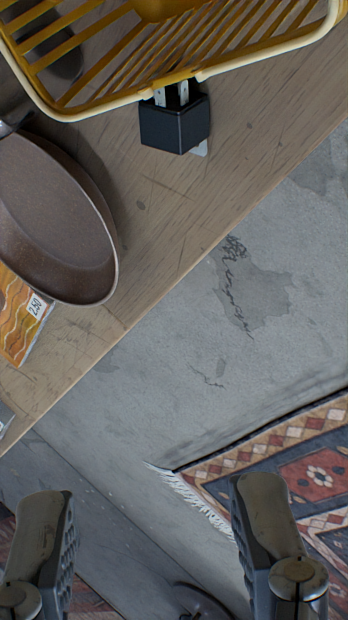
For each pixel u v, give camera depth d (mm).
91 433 2681
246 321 1783
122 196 518
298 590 155
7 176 574
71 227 568
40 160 537
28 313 680
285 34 270
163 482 2597
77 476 3021
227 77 403
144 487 2714
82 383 2474
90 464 2865
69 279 601
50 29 367
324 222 1453
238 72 397
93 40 441
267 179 433
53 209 566
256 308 1733
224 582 2857
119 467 2728
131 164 492
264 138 415
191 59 409
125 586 3582
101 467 2823
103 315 630
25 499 193
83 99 479
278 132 407
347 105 371
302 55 368
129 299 593
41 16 452
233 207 464
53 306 668
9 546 4342
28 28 465
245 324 1793
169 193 489
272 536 172
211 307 1827
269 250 1589
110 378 2342
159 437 2403
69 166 497
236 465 2228
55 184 545
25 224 602
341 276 1517
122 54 435
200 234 497
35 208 579
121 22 420
